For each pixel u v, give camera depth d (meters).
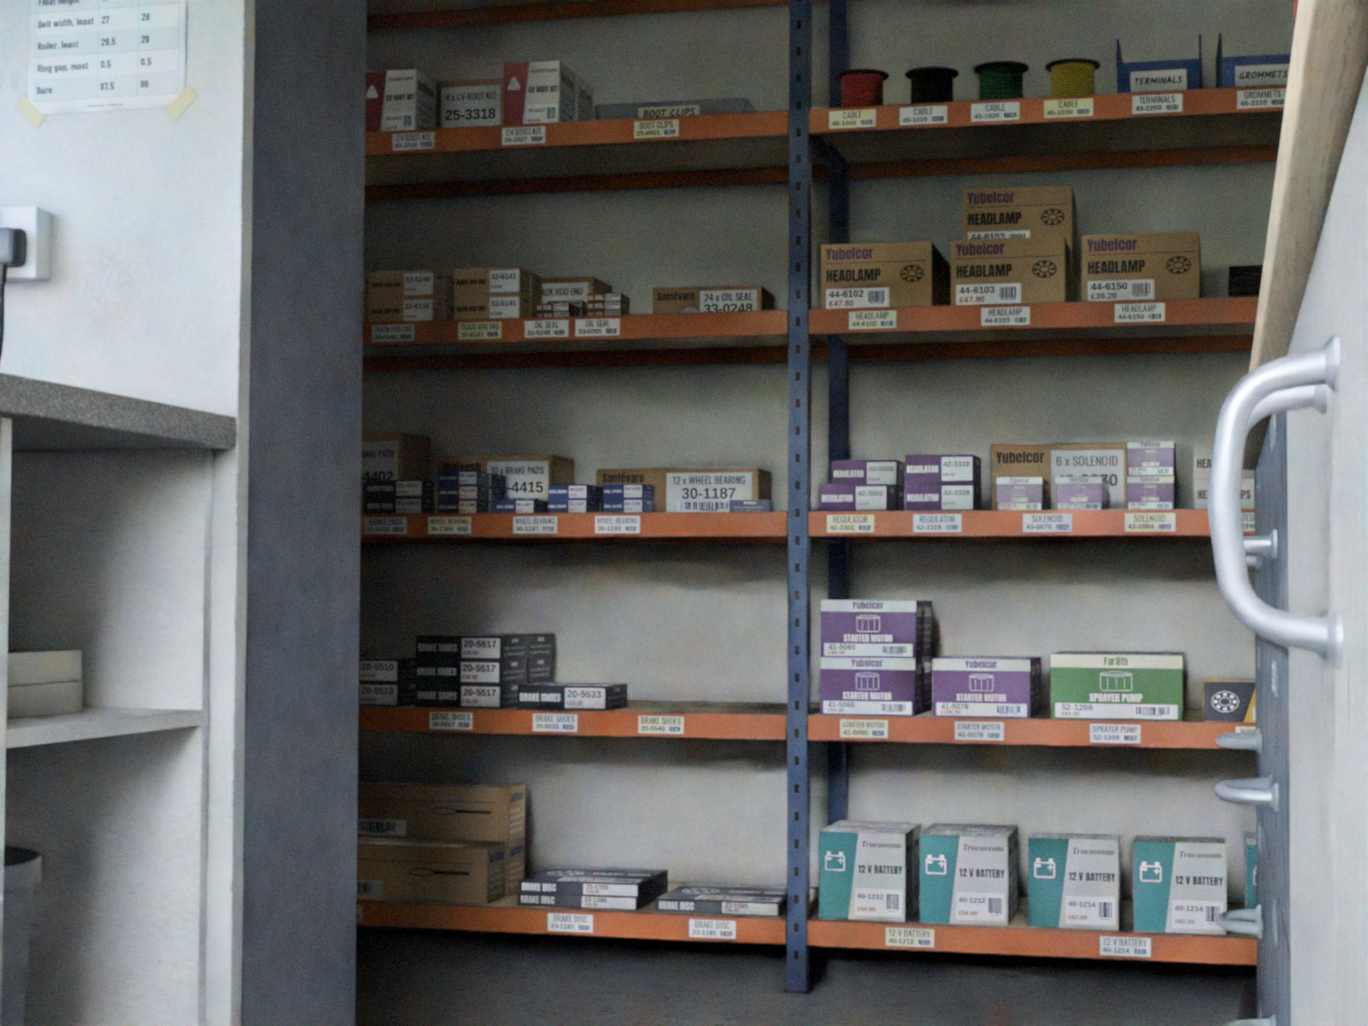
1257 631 0.767
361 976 3.967
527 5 4.486
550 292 4.291
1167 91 3.734
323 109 2.724
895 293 3.875
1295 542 1.204
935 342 4.240
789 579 3.859
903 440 4.276
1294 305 1.145
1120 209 4.191
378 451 4.355
